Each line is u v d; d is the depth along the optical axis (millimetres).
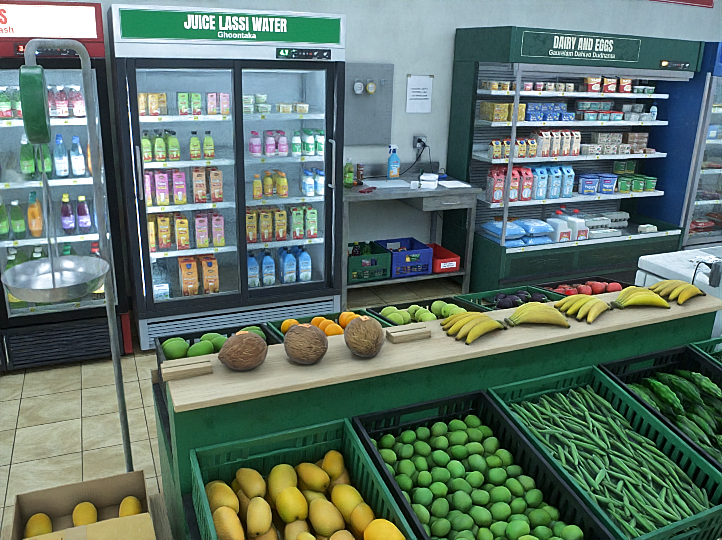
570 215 5273
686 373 1999
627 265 5045
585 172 5208
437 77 4854
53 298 1710
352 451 1533
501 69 4853
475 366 1789
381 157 4876
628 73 4641
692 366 2045
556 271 4771
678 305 2084
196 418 1486
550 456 1508
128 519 1510
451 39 4801
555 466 1487
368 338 1612
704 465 1532
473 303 2507
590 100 5030
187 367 1527
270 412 1563
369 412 1688
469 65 4614
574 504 1396
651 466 1593
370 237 5056
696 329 2155
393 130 4845
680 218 5309
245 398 1471
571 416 1764
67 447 2870
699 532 1409
